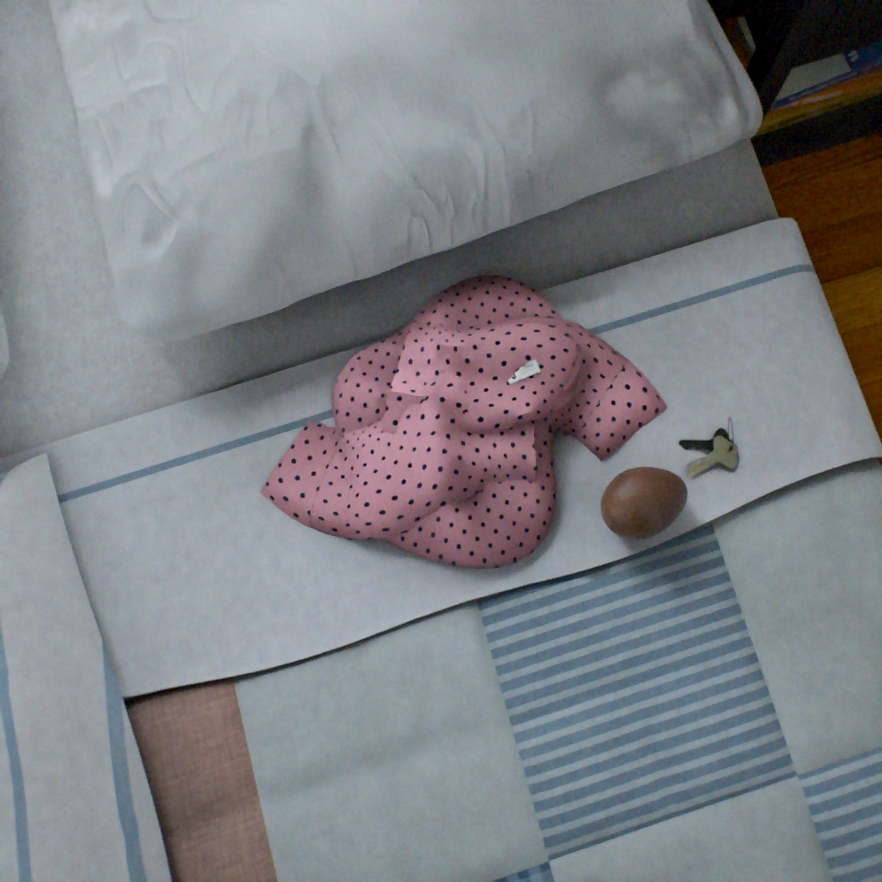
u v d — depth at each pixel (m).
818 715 0.790
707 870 0.767
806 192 1.479
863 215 1.470
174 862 0.771
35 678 0.715
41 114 0.921
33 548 0.764
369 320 0.874
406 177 0.765
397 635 0.807
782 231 0.882
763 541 0.822
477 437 0.787
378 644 0.806
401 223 0.773
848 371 0.862
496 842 0.773
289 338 0.871
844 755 0.787
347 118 0.765
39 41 0.939
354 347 0.869
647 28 0.796
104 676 0.774
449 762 0.786
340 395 0.818
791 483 0.839
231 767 0.786
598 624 0.810
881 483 0.842
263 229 0.761
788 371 0.851
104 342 0.872
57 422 0.856
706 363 0.853
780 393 0.846
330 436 0.834
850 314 1.436
